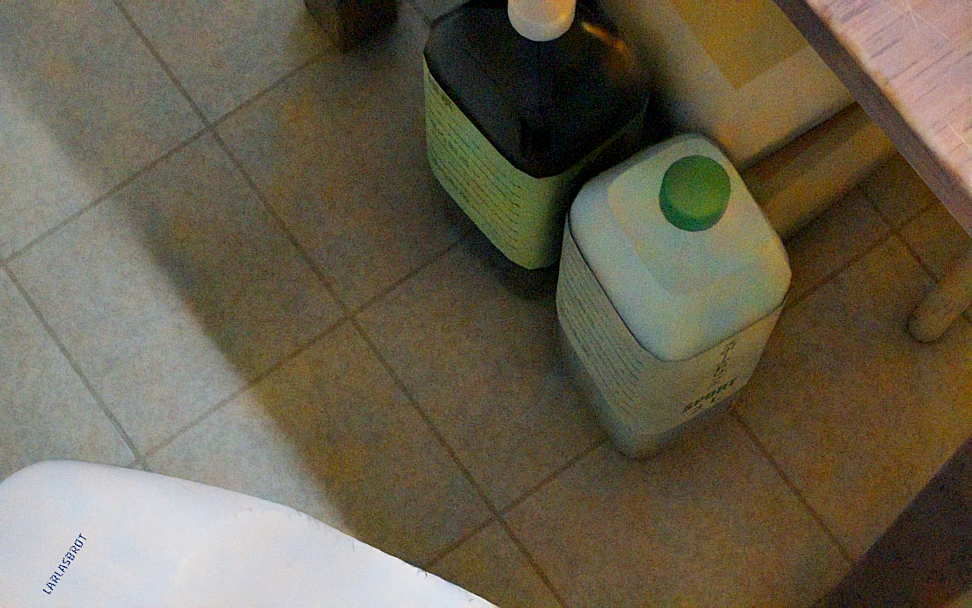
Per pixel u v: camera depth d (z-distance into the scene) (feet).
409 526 4.254
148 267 4.407
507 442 4.308
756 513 4.272
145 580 2.963
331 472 4.285
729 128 3.826
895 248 4.442
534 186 3.754
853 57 2.072
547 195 3.802
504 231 4.061
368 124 4.508
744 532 4.260
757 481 4.291
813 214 4.411
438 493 4.275
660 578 4.230
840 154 4.104
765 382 4.353
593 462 4.298
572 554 4.242
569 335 4.106
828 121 4.071
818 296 4.409
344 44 4.499
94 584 2.960
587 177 3.844
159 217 4.440
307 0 4.512
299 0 4.591
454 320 4.383
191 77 4.534
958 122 2.044
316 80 4.536
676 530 4.259
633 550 4.246
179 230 4.432
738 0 3.872
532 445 4.307
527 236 4.005
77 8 4.578
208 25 4.570
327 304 4.389
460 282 4.407
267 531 3.023
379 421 4.317
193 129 4.499
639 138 3.943
